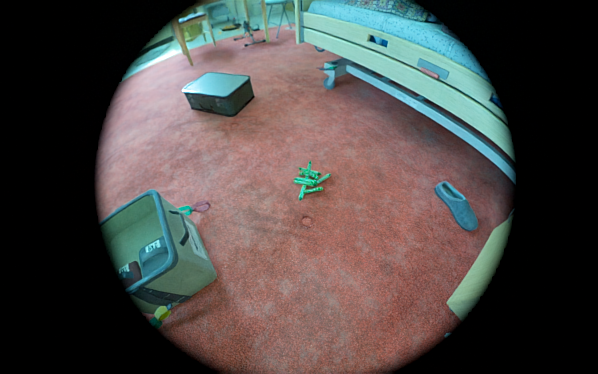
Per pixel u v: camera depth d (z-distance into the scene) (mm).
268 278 684
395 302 621
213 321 592
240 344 552
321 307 623
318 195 896
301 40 1293
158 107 1436
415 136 1139
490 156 796
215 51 2201
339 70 1303
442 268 679
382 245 748
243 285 668
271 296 647
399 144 1096
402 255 721
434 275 666
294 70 1720
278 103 1375
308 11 1131
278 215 838
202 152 1087
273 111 1315
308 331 579
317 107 1334
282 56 1956
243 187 932
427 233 770
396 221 809
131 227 585
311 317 605
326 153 1061
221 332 572
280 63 1835
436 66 676
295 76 1640
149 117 1354
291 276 688
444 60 641
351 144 1100
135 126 1296
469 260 687
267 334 573
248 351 540
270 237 779
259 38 2439
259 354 535
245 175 977
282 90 1491
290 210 851
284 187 927
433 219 807
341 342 556
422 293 632
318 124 1217
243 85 1264
